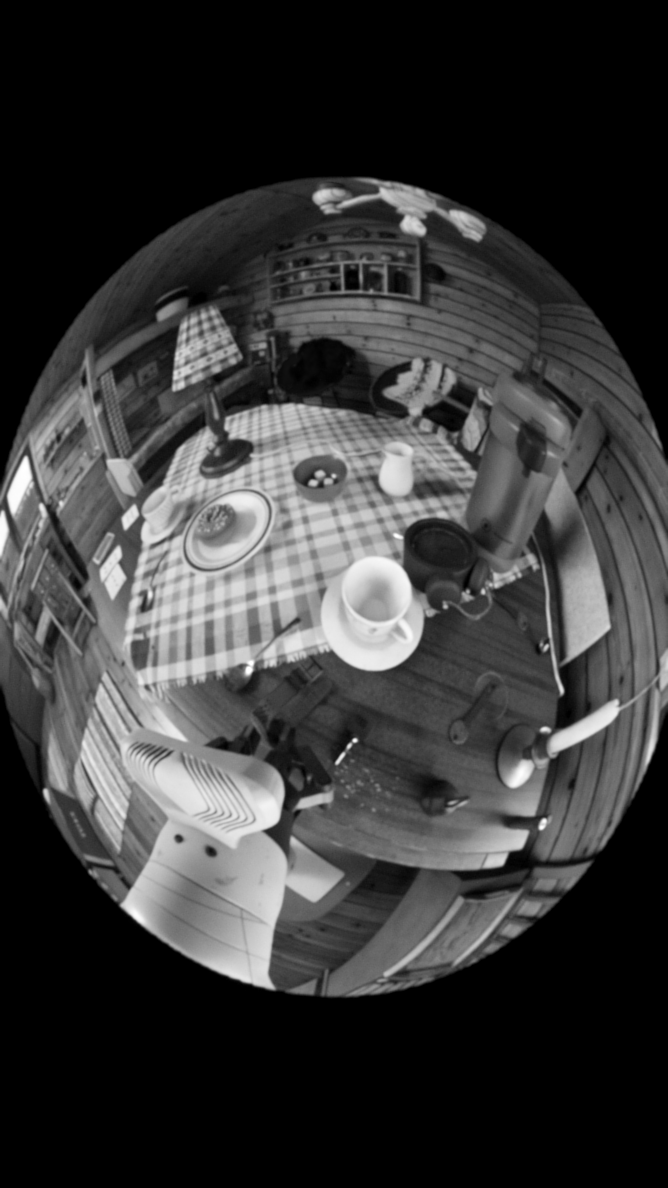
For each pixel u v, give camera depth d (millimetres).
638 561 238
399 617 280
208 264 750
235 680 307
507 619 341
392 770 250
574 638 335
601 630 244
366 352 1881
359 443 596
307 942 331
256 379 2166
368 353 1882
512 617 341
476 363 1452
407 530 369
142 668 304
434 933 159
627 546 313
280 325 1874
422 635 337
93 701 872
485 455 304
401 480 440
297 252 1035
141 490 586
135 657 311
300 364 1933
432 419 2118
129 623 349
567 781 353
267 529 420
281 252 971
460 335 1326
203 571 380
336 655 328
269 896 56
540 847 264
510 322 901
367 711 290
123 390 1284
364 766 255
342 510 463
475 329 1193
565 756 441
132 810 592
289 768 197
